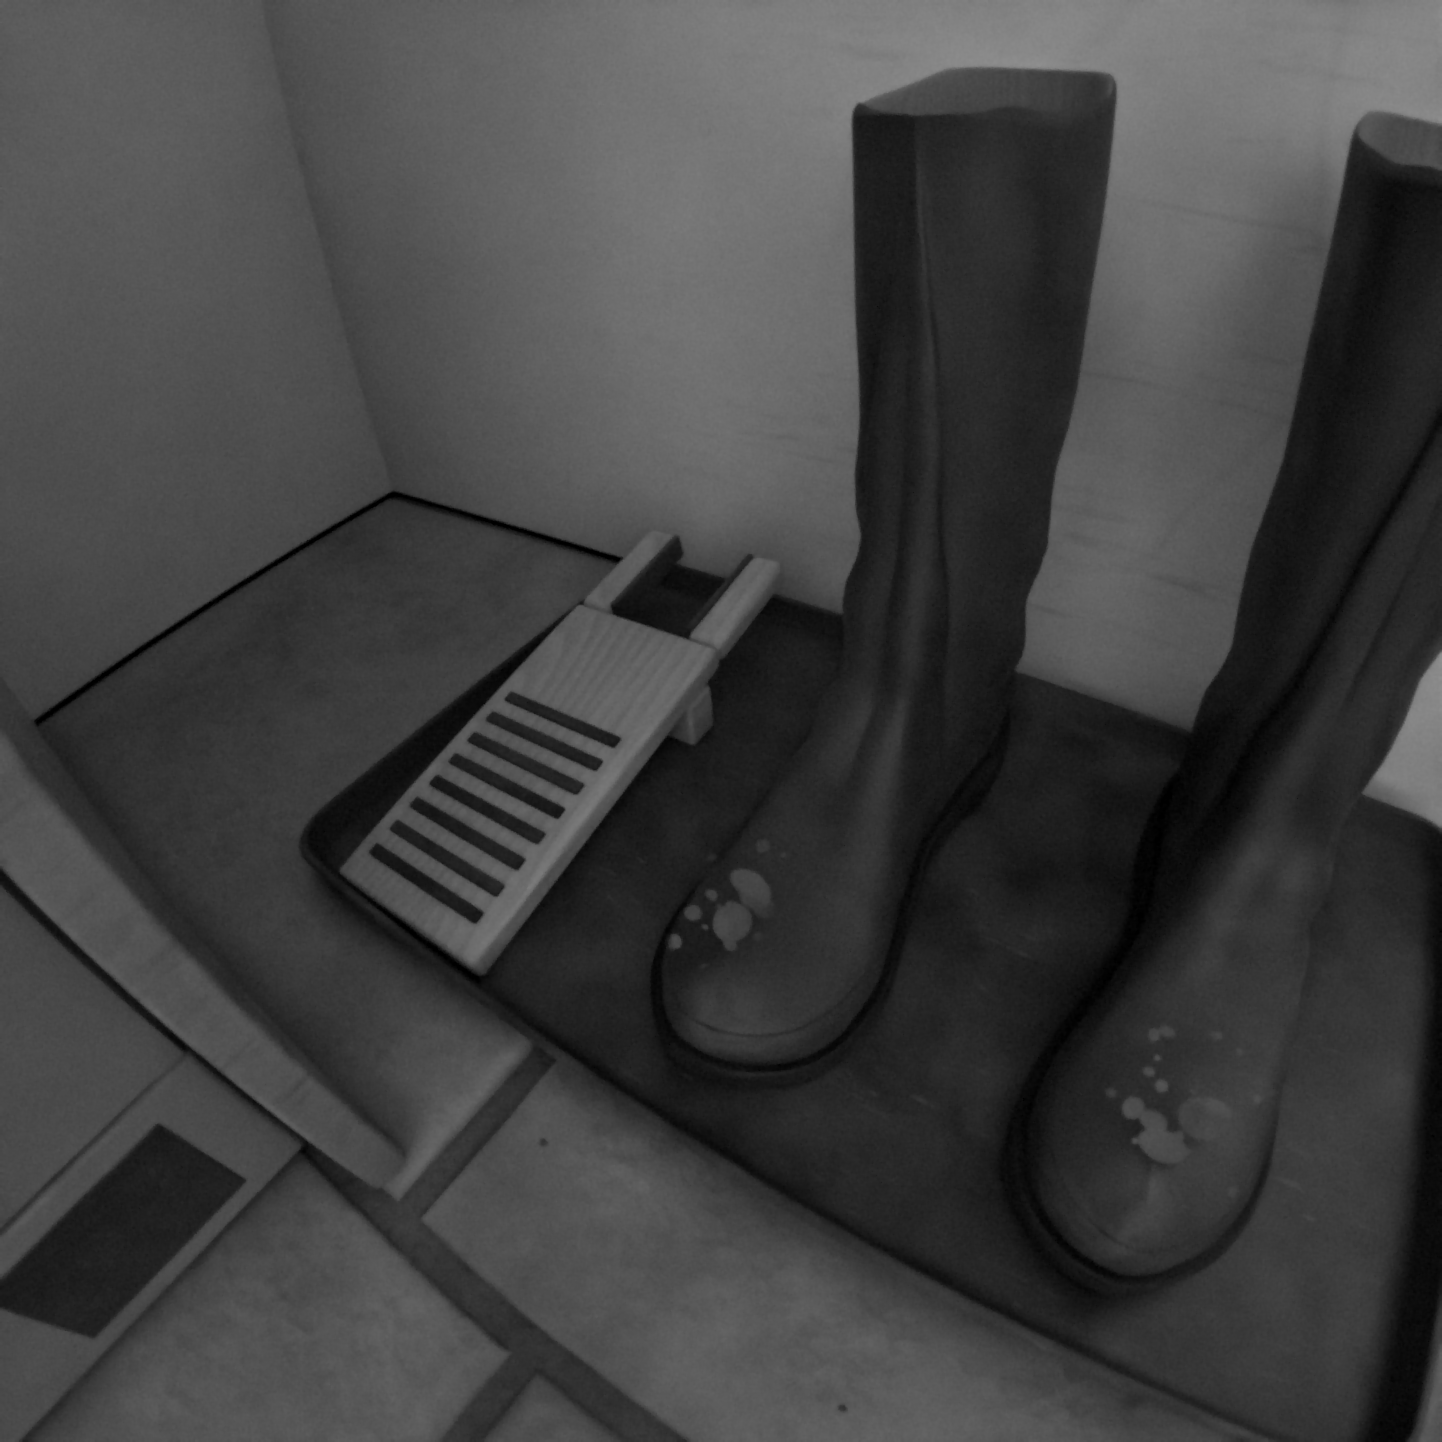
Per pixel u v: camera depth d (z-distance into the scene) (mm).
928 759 376
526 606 671
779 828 378
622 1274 291
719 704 545
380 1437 239
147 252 558
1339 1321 232
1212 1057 275
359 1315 276
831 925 348
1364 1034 323
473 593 694
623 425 620
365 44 510
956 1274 274
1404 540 201
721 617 516
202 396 654
